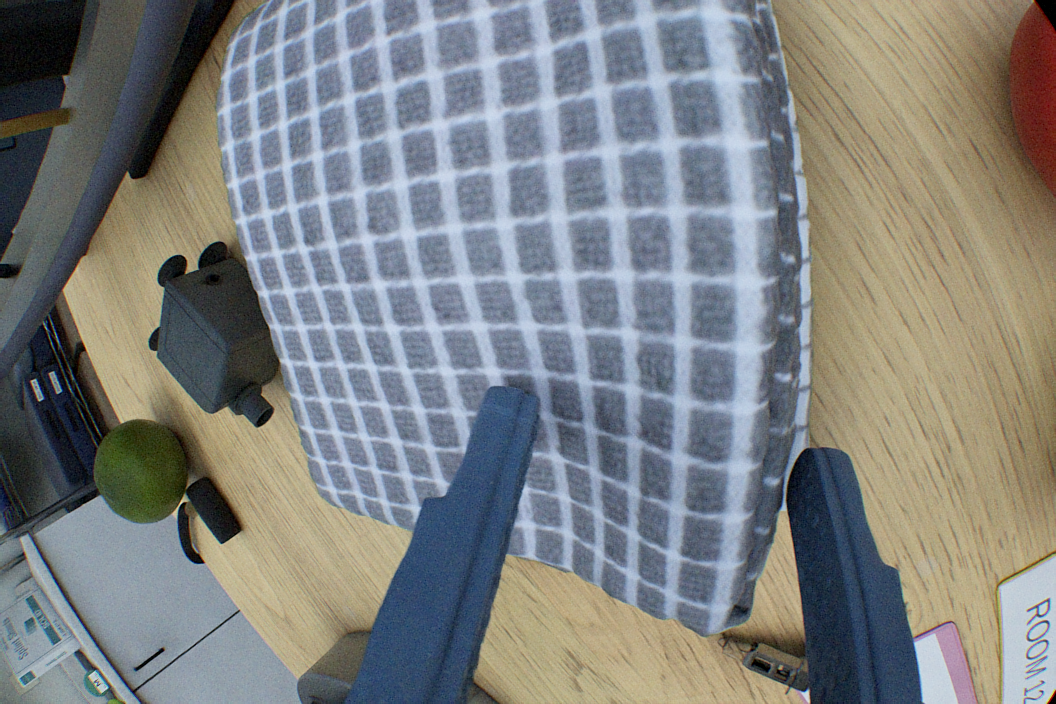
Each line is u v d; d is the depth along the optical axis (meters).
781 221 0.090
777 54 0.090
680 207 0.089
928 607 0.153
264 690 1.193
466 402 0.136
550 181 0.102
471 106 0.105
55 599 0.889
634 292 0.100
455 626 0.074
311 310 0.147
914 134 0.117
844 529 0.094
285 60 0.120
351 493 0.173
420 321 0.129
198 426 0.328
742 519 0.099
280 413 0.276
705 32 0.074
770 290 0.086
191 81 0.235
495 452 0.104
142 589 1.105
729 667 0.202
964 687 0.148
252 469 0.309
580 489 0.130
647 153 0.089
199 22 0.205
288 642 0.384
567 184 0.100
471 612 0.077
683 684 0.216
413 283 0.126
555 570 0.225
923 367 0.136
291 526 0.310
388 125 0.113
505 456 0.104
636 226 0.095
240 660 1.196
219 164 0.241
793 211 0.091
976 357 0.126
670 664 0.216
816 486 0.107
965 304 0.124
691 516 0.103
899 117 0.117
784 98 0.092
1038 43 0.061
